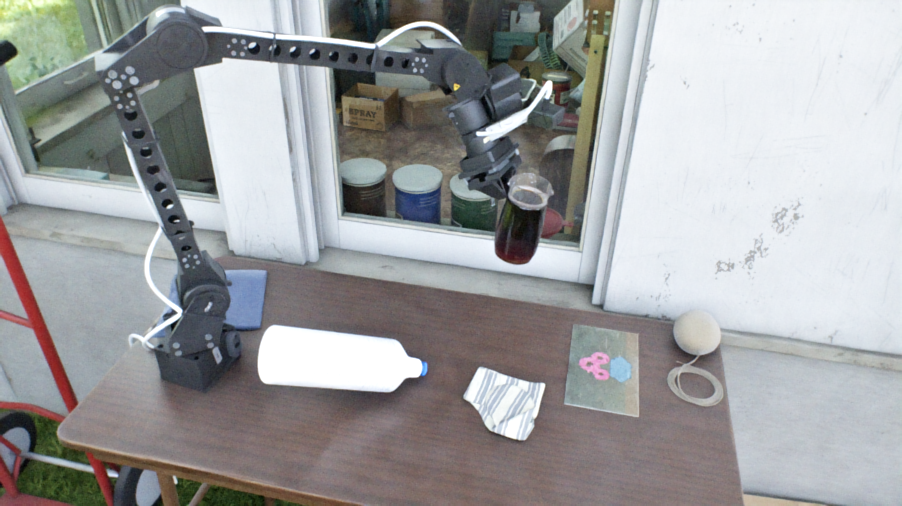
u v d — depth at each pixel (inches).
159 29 31.92
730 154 43.36
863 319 47.52
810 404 53.35
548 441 40.10
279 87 48.15
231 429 40.57
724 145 43.14
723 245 46.90
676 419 41.64
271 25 45.75
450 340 47.40
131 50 31.90
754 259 46.94
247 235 56.25
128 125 34.48
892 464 54.70
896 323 47.10
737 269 47.65
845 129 40.94
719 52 40.21
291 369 37.98
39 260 64.82
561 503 36.60
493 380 43.86
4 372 76.29
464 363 45.50
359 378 40.34
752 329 50.02
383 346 41.60
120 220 62.28
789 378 52.48
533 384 43.57
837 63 39.08
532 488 37.37
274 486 37.37
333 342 39.72
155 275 62.31
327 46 36.53
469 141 42.68
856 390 51.67
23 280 50.92
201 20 33.34
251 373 44.48
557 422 41.32
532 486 37.48
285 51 35.76
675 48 40.66
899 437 53.12
